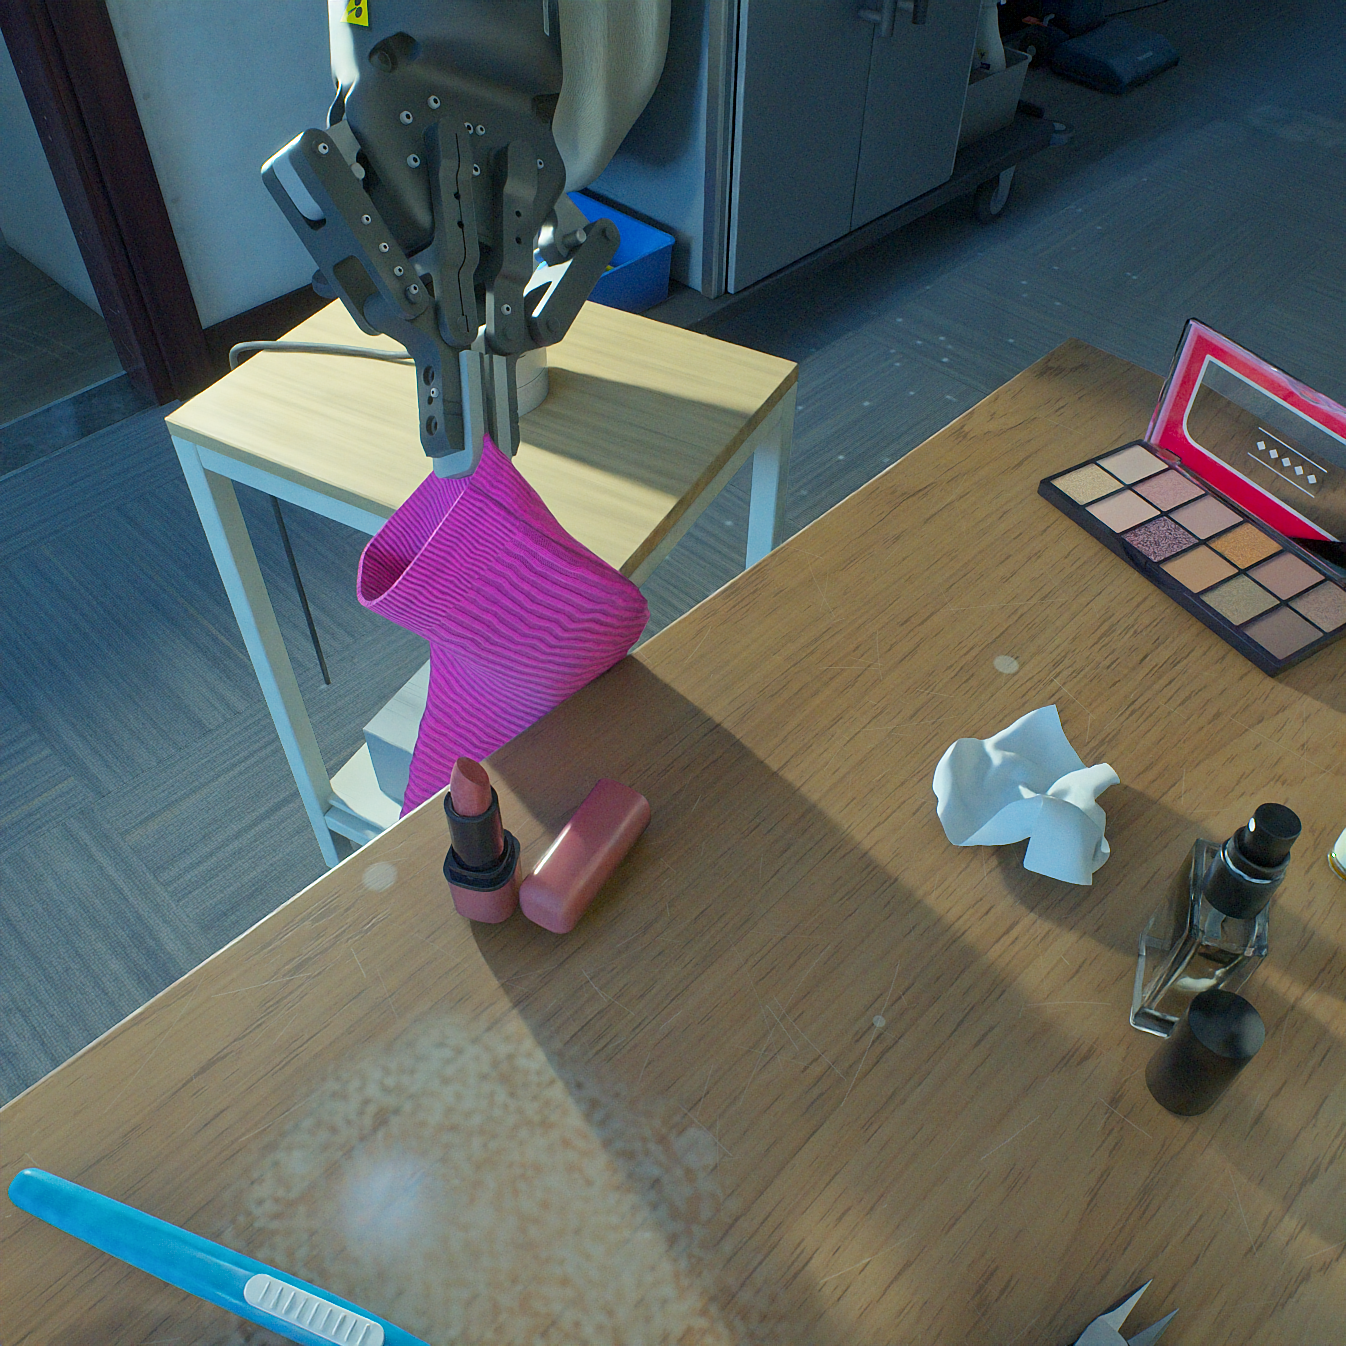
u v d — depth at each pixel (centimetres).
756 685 46.6
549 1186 33.3
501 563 38.3
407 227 36.2
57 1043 119.3
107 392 199.8
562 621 40.8
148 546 172.4
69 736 147.4
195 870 134.1
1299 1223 32.6
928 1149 34.1
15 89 187.5
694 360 94.2
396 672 155.7
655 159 178.0
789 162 178.7
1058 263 234.7
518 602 39.4
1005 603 50.0
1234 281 231.3
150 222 177.4
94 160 167.7
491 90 37.6
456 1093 35.1
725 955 38.4
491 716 46.5
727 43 157.6
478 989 37.5
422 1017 36.8
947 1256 32.1
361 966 38.0
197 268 188.8
